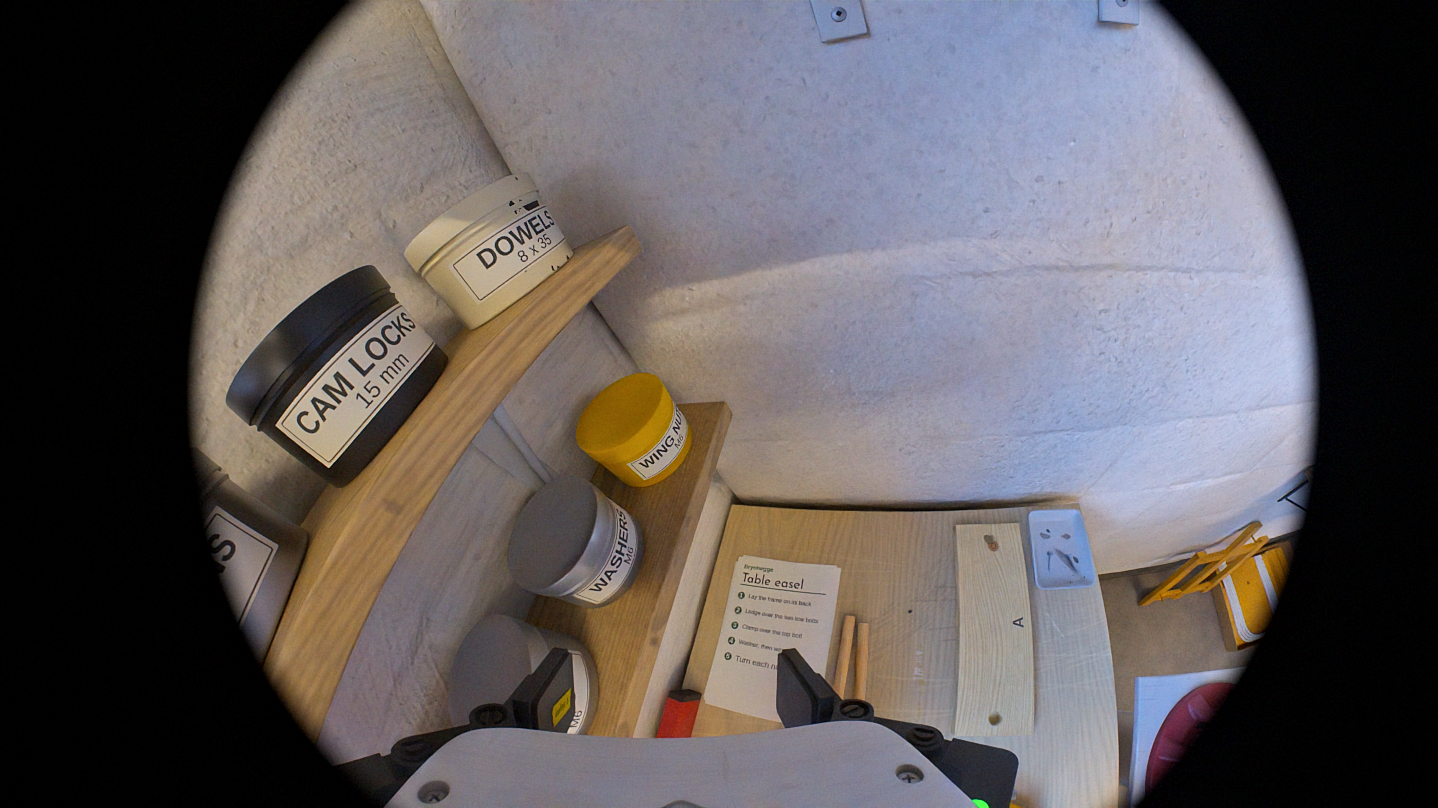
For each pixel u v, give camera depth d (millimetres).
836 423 347
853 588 378
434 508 151
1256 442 177
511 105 152
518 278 133
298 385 51
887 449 361
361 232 108
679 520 220
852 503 491
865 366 280
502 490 200
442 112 136
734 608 403
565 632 176
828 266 216
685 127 163
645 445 224
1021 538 337
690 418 292
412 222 138
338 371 62
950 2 82
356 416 68
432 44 111
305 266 82
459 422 90
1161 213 110
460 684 109
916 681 273
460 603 150
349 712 62
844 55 117
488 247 118
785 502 535
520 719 54
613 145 175
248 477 55
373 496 60
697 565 445
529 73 136
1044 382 237
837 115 142
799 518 476
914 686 270
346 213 97
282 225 65
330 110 68
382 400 76
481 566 172
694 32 119
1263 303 95
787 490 497
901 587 358
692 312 279
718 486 532
